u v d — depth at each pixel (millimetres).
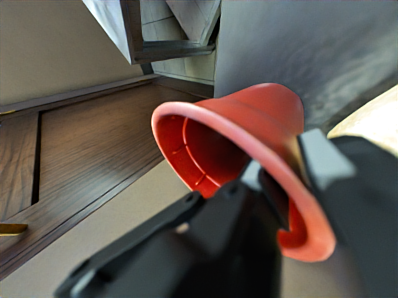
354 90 94
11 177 239
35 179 237
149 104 531
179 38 655
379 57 78
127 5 225
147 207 181
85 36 658
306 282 119
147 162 253
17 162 271
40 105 550
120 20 244
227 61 147
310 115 123
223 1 115
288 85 120
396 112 62
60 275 130
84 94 650
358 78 89
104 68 787
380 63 79
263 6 99
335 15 80
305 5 85
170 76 924
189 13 423
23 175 241
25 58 555
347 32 80
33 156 284
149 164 245
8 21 486
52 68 628
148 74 1028
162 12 628
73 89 727
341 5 76
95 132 372
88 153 298
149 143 302
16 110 512
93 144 326
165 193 196
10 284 126
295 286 117
